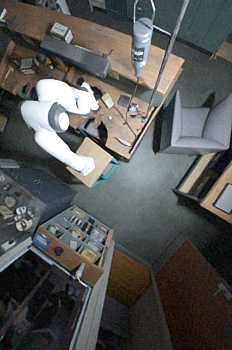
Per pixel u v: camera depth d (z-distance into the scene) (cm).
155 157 183.5
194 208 181.9
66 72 97.7
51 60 101.1
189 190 161.9
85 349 71.3
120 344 158.0
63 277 114.2
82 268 110.0
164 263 178.9
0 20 65.2
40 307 84.5
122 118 96.5
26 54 104.7
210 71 156.0
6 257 98.1
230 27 111.7
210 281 106.0
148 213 195.7
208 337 80.7
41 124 37.8
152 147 182.6
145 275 210.0
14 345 59.7
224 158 149.0
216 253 183.5
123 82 83.8
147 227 198.7
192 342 87.4
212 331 81.1
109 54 61.5
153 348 128.1
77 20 62.9
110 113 97.7
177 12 124.5
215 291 97.2
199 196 160.0
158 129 178.0
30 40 89.3
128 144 94.1
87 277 118.5
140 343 147.6
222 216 98.7
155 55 58.5
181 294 124.4
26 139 220.6
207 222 180.8
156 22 145.6
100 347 196.6
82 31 63.2
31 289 94.1
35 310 81.2
